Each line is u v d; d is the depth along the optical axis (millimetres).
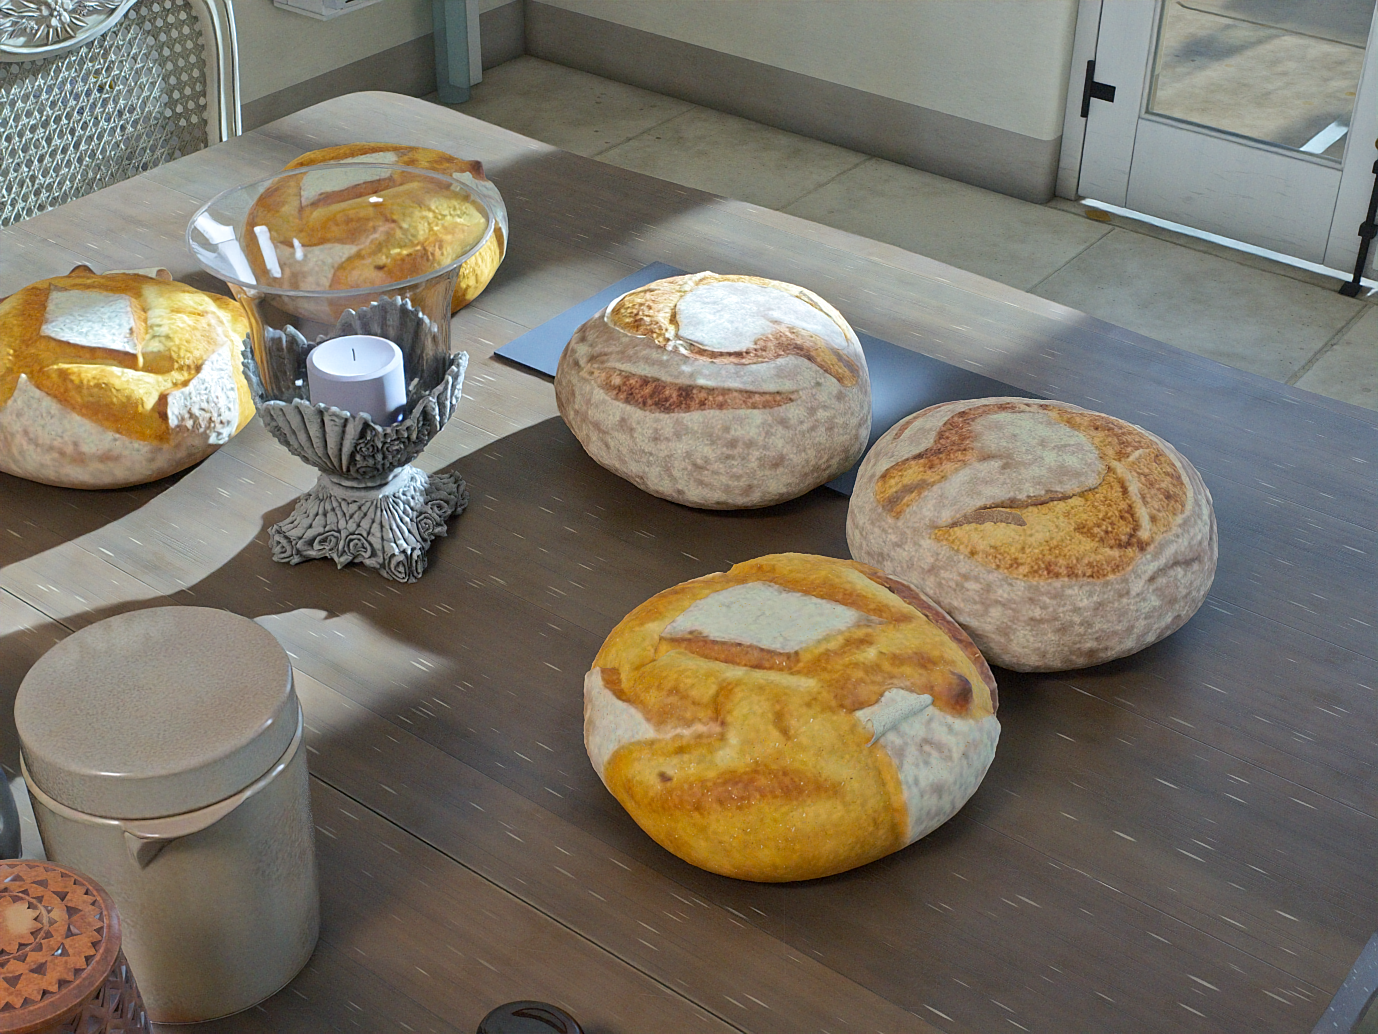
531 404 1539
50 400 1373
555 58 4315
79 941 787
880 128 3841
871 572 1188
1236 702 1226
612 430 1379
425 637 1277
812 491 1433
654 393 1365
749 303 1429
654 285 1470
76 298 1452
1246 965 1035
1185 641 1280
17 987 764
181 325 1432
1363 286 3397
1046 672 1251
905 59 3730
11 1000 760
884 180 3770
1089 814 1136
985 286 1724
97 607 1303
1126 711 1218
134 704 944
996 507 1219
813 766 1044
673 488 1361
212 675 963
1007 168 3696
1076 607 1191
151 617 999
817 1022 1000
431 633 1281
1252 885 1087
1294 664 1260
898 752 1058
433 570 1343
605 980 1024
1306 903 1075
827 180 3773
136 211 1846
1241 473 1460
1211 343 3211
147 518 1395
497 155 1968
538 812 1134
